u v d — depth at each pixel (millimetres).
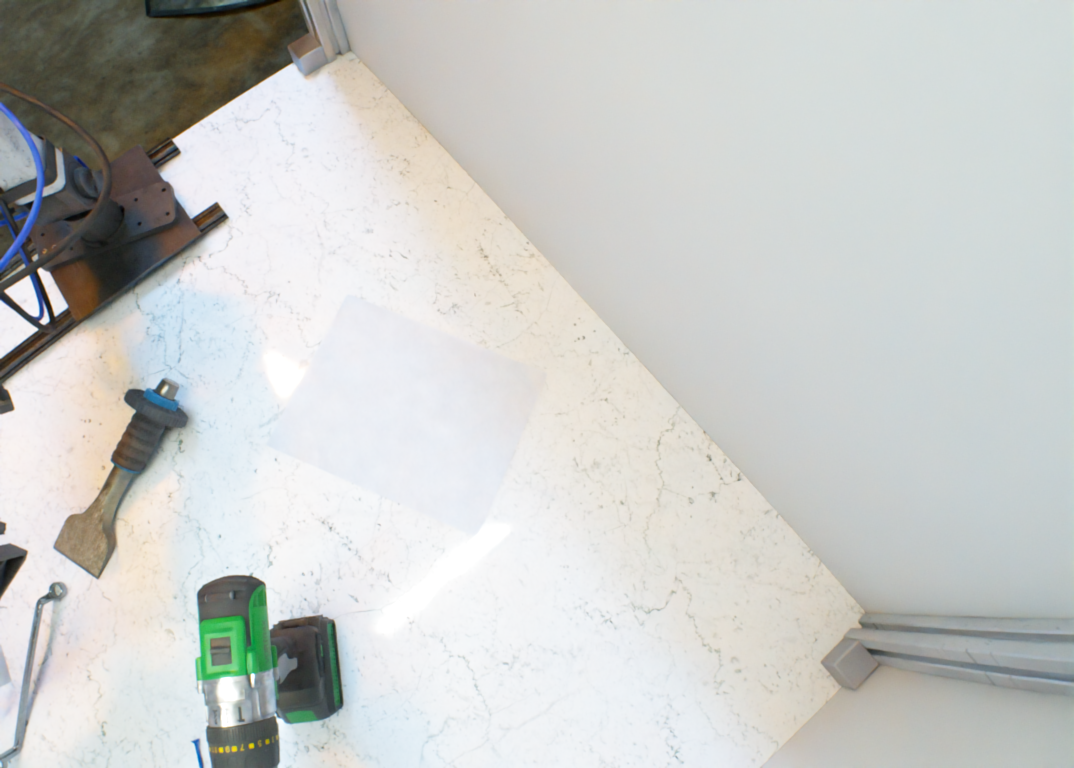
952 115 276
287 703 616
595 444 763
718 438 746
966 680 516
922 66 273
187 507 740
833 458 562
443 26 642
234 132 893
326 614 707
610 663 693
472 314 811
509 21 536
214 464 755
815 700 680
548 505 742
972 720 464
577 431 767
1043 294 292
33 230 820
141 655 692
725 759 663
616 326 783
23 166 614
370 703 680
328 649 660
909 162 313
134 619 703
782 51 333
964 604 522
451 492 746
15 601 706
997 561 449
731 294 532
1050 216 265
